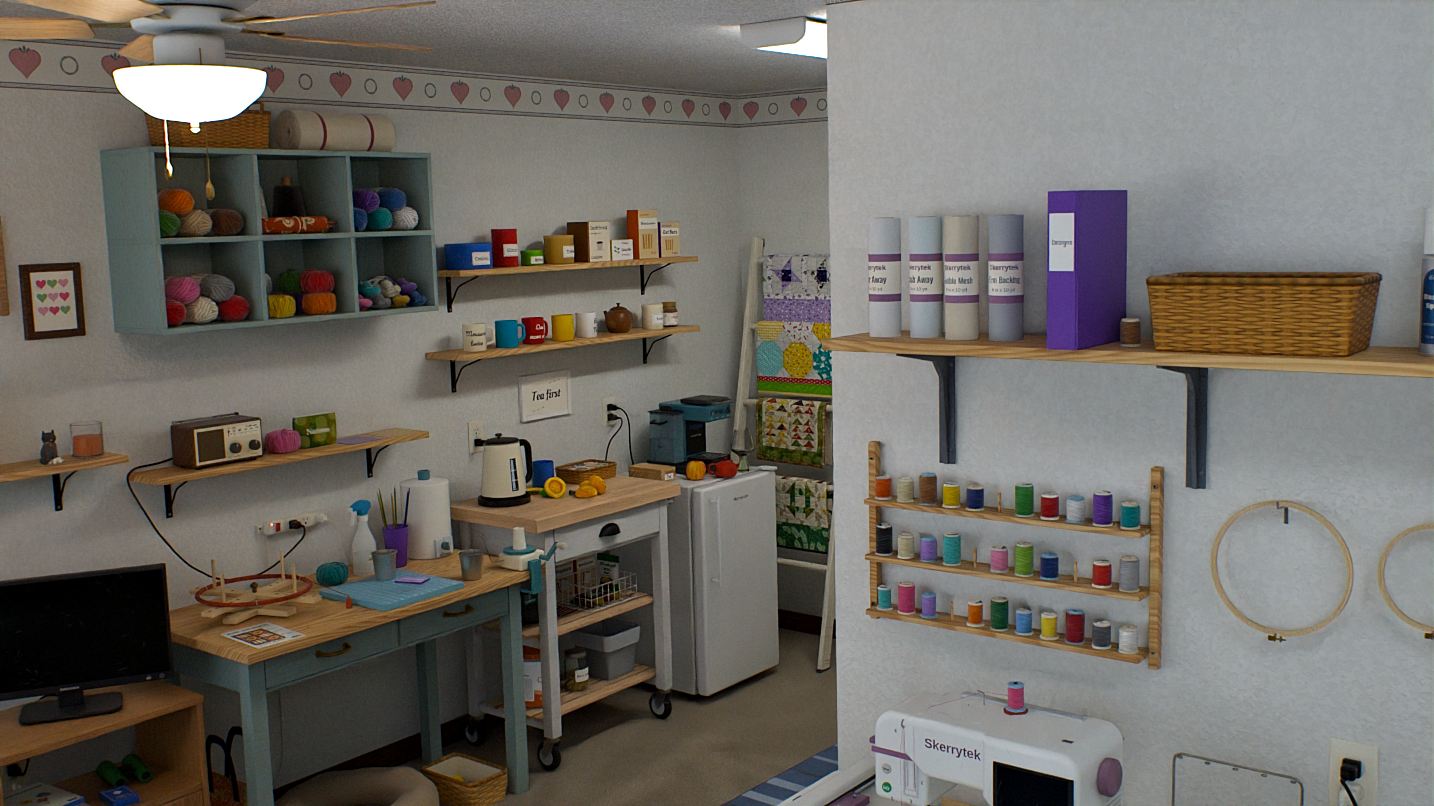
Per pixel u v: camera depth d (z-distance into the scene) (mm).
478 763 4532
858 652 2693
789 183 5918
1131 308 2275
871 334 2426
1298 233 2100
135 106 3883
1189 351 2032
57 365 3753
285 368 4318
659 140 5645
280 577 4086
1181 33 2173
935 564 2495
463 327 4748
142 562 3981
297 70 4287
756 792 4442
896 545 2610
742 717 5123
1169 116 2199
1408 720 2085
